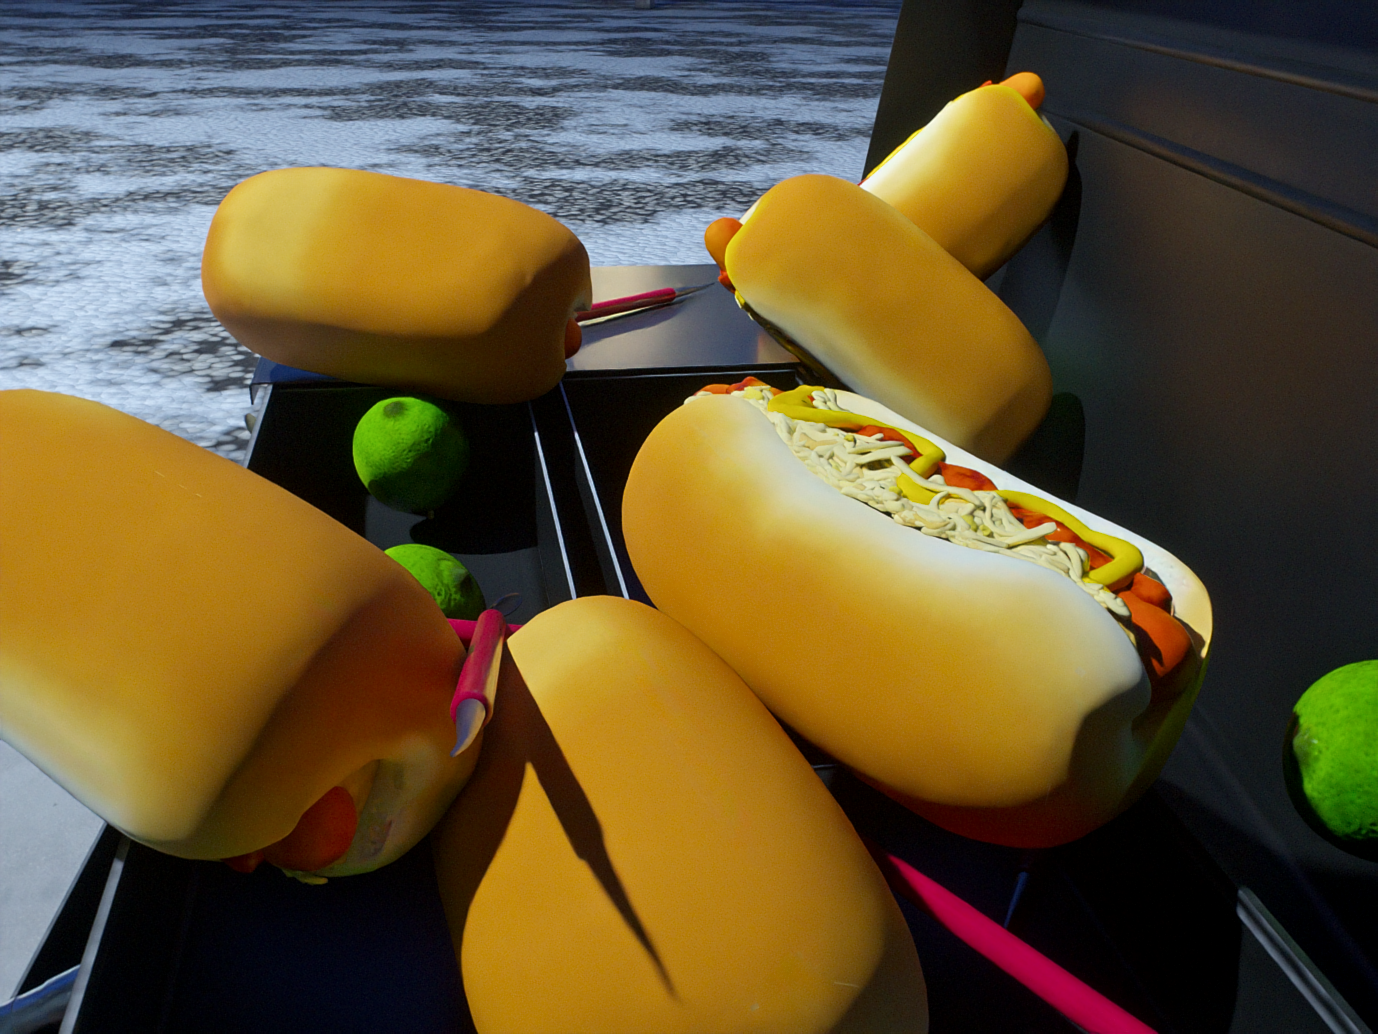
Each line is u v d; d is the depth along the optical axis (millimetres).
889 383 527
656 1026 209
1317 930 344
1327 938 341
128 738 236
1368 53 390
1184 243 486
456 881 259
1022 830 263
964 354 524
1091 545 292
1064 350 580
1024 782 256
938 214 580
